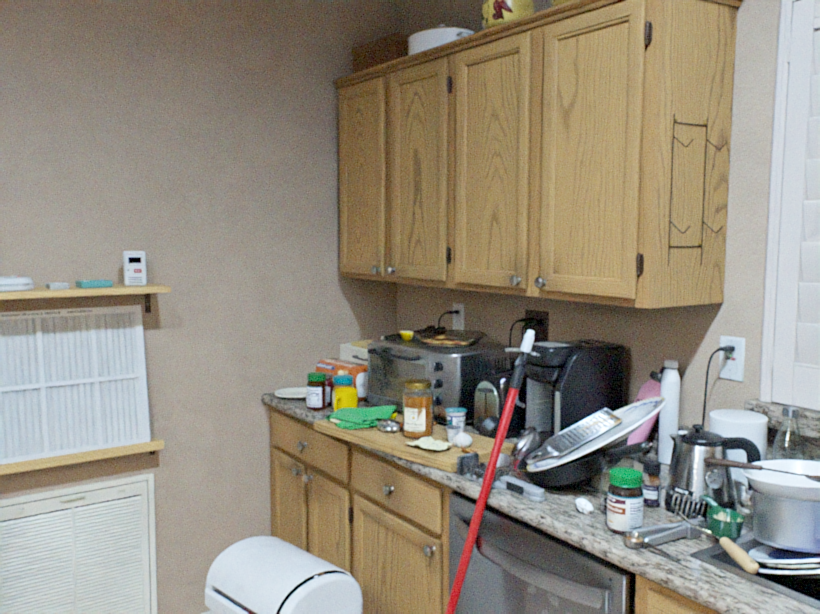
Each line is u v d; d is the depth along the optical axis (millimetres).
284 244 3083
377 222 2883
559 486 1960
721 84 1988
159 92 2765
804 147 1841
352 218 3054
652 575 1514
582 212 2049
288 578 2076
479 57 2347
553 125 2111
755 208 1988
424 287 3224
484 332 2914
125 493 2804
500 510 1890
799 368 1880
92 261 2686
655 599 1528
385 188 2854
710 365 2120
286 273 3099
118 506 2795
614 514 1663
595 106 1993
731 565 1606
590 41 1996
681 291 1970
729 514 1641
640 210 1908
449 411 2344
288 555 2200
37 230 2583
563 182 2100
